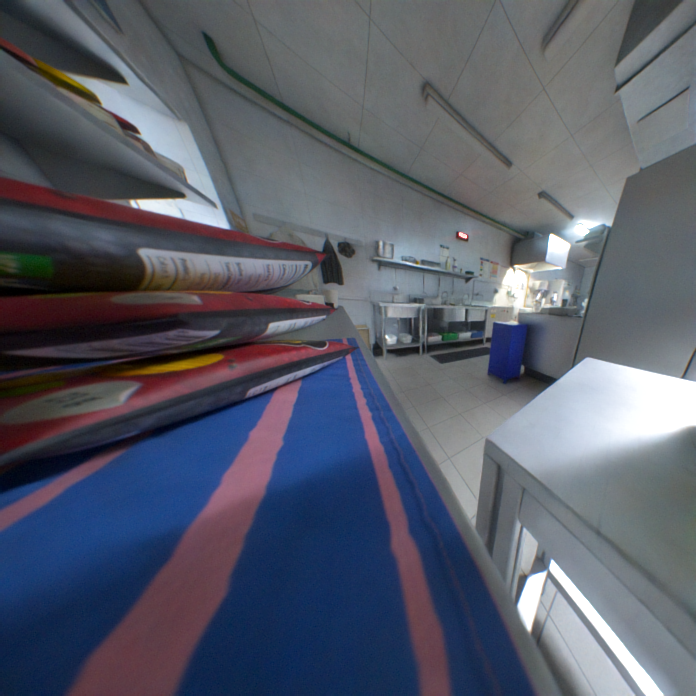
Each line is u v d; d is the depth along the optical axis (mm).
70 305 93
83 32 670
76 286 112
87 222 101
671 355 1258
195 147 1512
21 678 58
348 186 2352
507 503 143
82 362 112
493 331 2093
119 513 85
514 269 4740
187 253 121
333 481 93
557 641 536
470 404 1583
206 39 1516
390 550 70
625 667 449
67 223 98
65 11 638
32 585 71
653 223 1270
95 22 1104
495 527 169
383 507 83
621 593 96
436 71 1440
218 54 1549
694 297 1165
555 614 571
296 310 182
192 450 111
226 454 107
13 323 89
